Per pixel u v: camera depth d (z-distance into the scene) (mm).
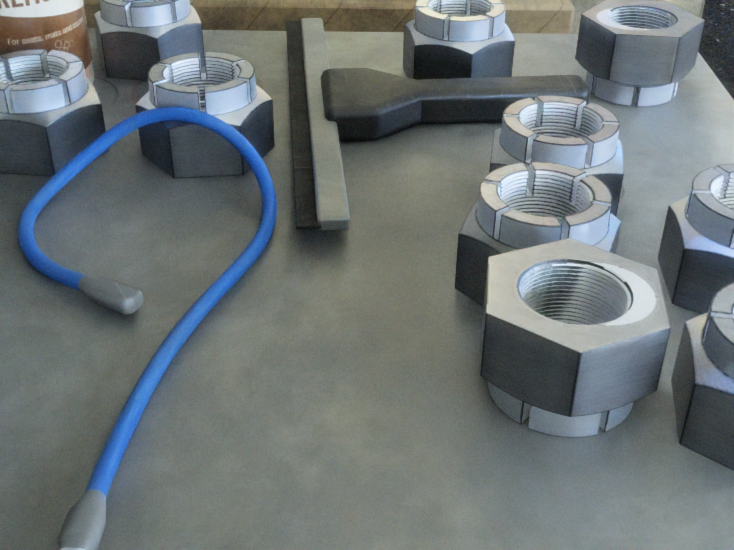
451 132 627
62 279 472
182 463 382
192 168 570
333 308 468
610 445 393
